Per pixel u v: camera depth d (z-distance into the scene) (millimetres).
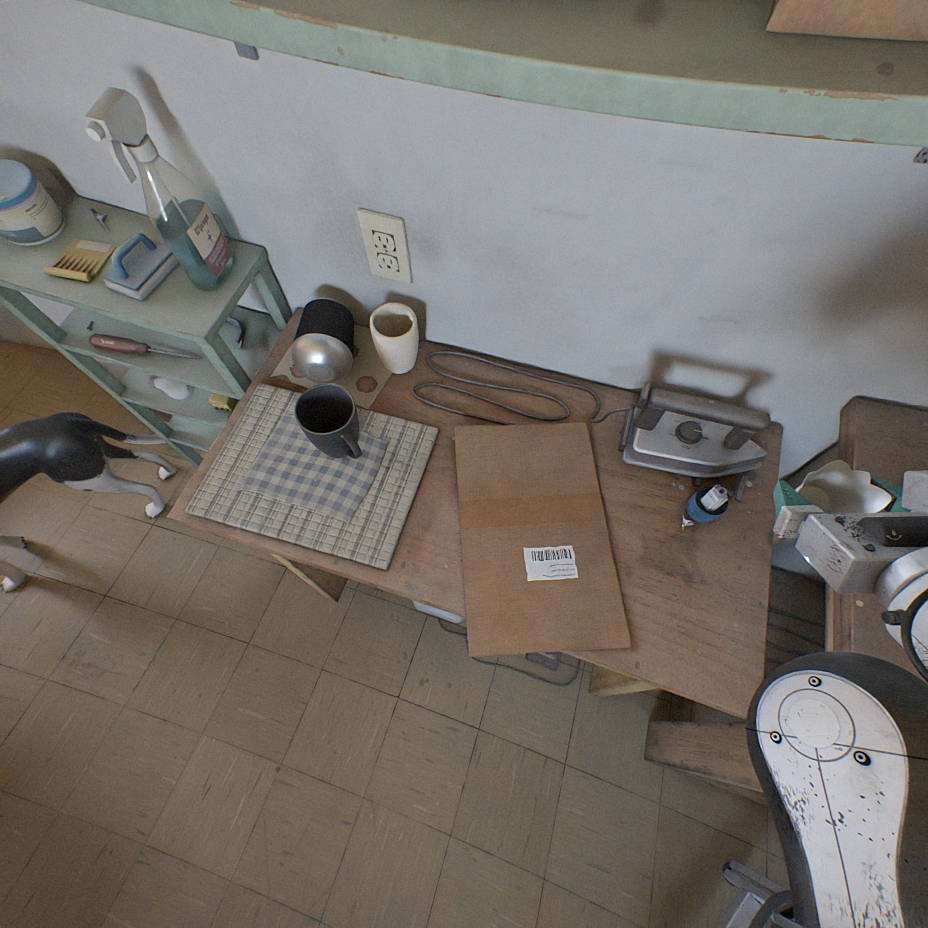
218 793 1335
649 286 718
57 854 1305
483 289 820
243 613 1520
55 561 1610
